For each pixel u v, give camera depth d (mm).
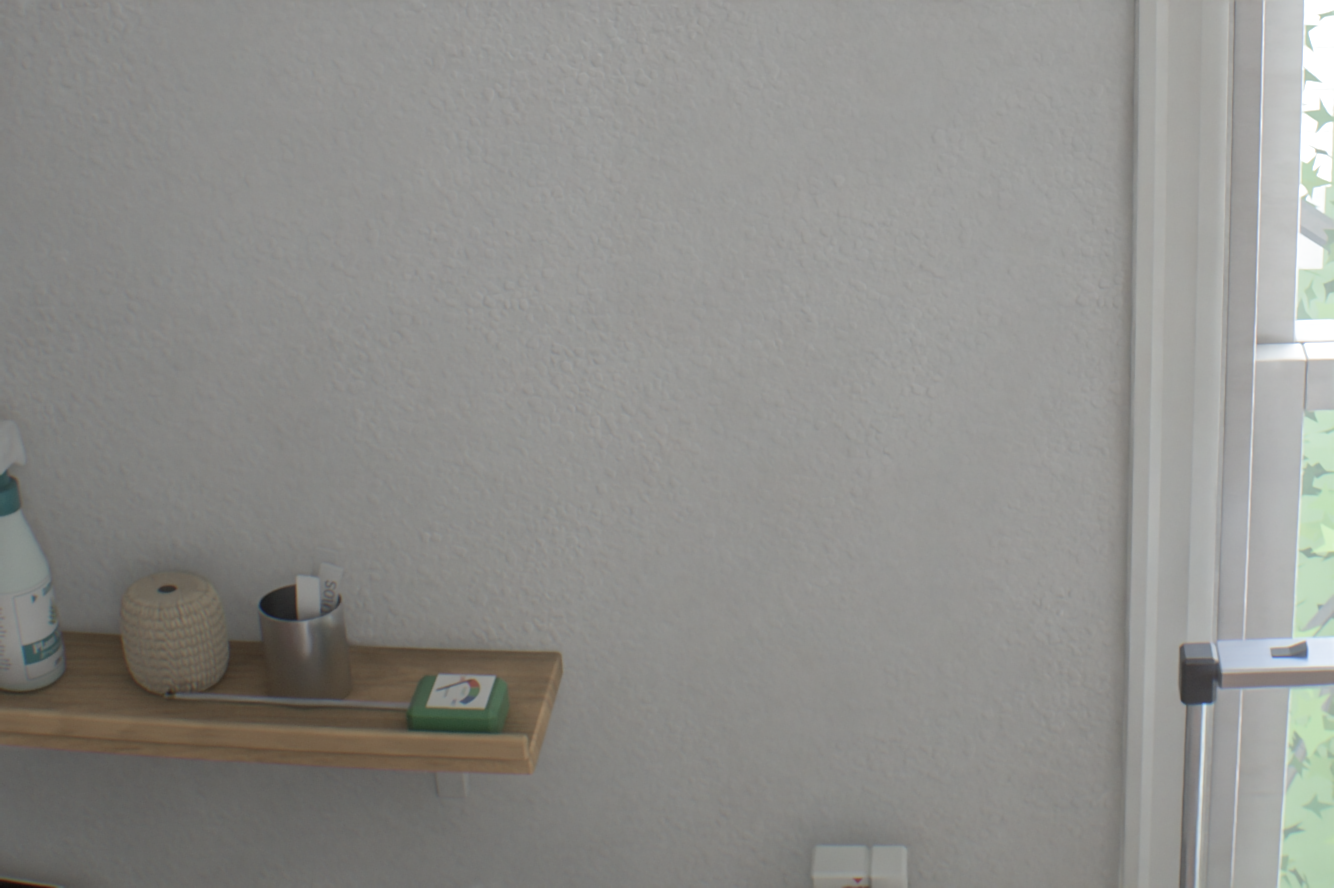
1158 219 1684
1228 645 1657
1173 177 1682
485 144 1693
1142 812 1794
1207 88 1667
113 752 1645
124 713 1668
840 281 1714
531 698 1712
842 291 1716
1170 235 1691
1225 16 1660
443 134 1691
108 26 1675
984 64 1677
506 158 1695
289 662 1678
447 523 1761
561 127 1689
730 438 1742
